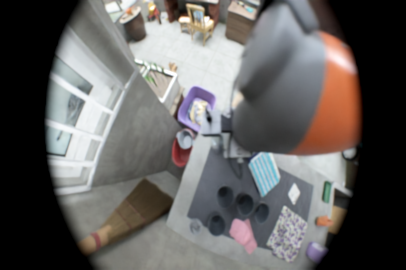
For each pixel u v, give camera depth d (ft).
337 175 3.423
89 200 0.739
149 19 6.755
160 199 1.534
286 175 1.468
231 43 5.908
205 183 1.497
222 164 1.569
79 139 0.778
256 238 1.220
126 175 1.656
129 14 4.589
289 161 1.532
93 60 0.600
